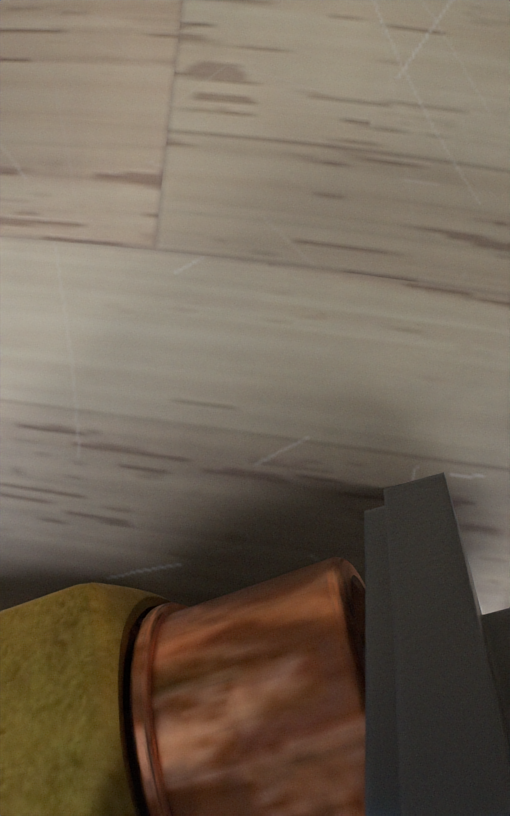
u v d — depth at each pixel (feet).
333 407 0.275
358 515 0.281
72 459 0.291
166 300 0.276
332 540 0.284
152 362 0.281
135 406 0.284
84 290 0.279
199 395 0.280
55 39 0.263
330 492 0.281
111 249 0.275
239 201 0.266
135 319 0.278
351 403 0.274
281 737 0.184
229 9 0.254
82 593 0.226
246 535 0.288
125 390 0.284
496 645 0.182
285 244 0.267
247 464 0.283
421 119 0.253
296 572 0.229
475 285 0.261
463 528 0.277
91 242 0.275
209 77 0.259
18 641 0.222
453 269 0.261
